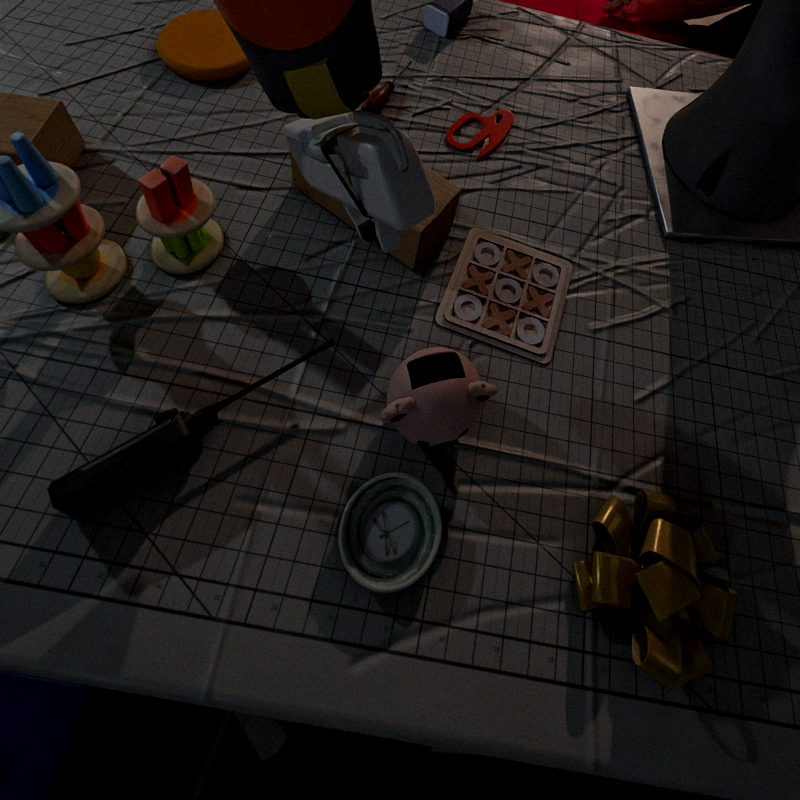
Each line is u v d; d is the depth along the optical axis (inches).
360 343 27.21
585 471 25.63
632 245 33.71
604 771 19.92
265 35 17.26
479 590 22.26
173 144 32.02
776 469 27.30
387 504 23.13
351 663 20.28
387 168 17.66
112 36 36.05
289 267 28.86
